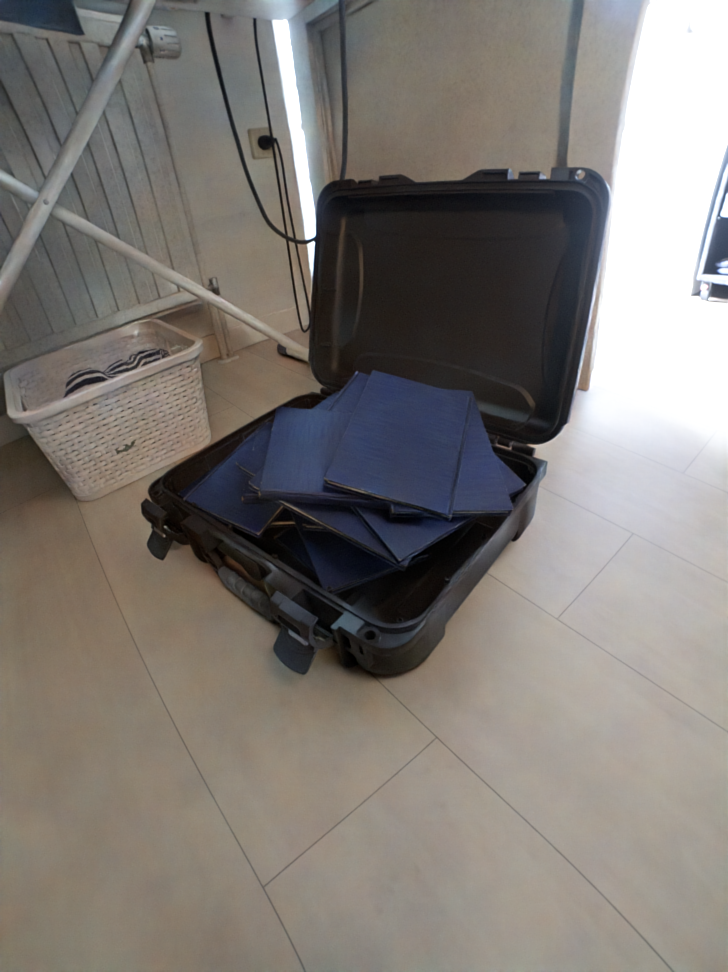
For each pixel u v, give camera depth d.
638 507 0.626
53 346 0.950
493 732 0.403
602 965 0.264
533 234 0.560
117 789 0.382
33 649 0.520
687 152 1.258
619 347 1.110
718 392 0.881
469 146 0.866
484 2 0.707
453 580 0.443
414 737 0.408
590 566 0.551
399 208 0.669
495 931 0.282
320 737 0.416
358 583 0.514
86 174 0.849
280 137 1.142
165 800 0.373
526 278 0.588
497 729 0.405
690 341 1.122
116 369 0.855
